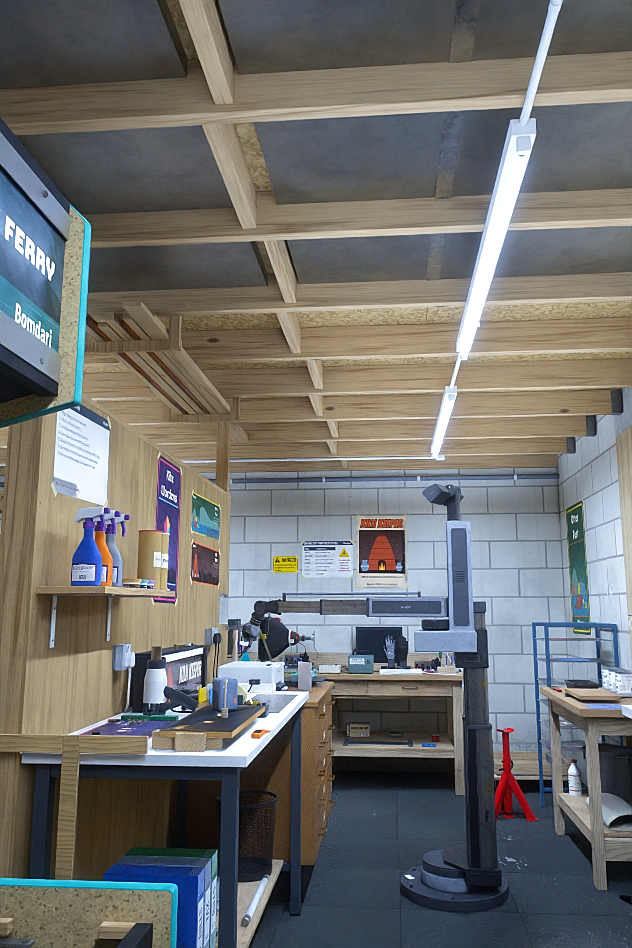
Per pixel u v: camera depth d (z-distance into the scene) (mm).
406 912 3223
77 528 2381
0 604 2068
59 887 779
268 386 4101
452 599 3479
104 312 2980
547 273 2829
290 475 6459
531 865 3807
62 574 2267
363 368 4072
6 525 2107
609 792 4127
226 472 4662
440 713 6013
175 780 3401
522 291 2846
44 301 847
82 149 2060
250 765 3427
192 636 3730
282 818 3375
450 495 3570
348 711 6079
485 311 3330
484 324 3446
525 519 6222
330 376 4081
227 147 1932
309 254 2677
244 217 2276
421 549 6253
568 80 1699
